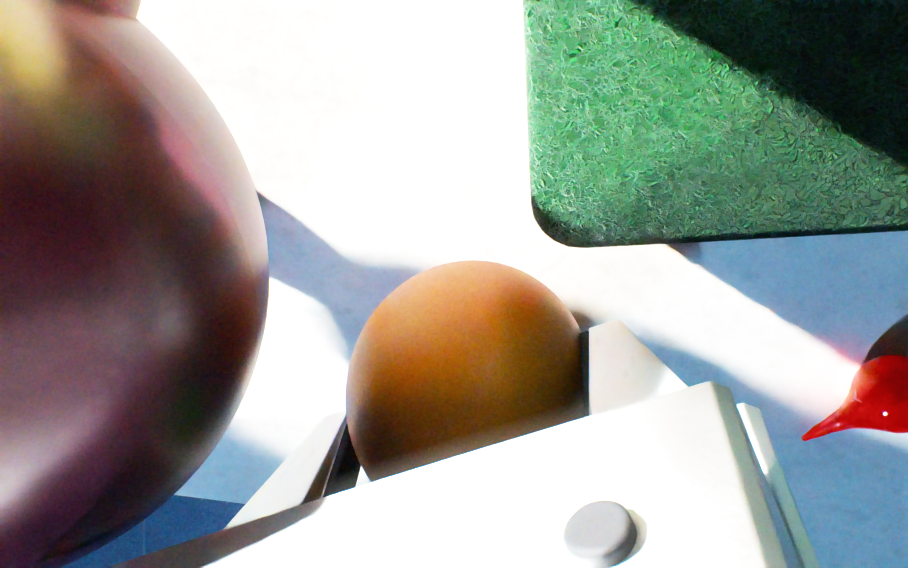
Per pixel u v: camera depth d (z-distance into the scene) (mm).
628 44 114
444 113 153
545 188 125
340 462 145
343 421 155
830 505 197
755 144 121
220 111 155
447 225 165
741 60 115
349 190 162
